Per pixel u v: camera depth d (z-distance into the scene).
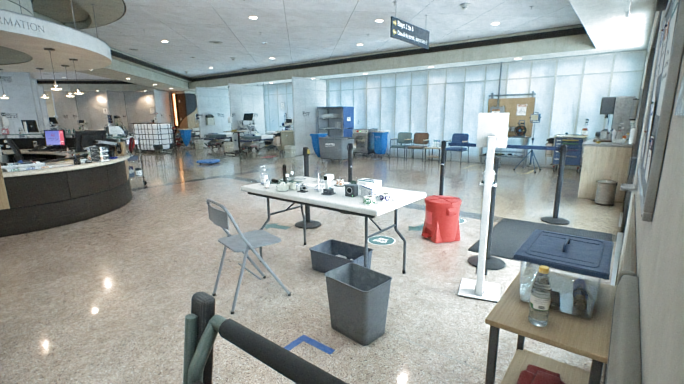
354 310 2.161
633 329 0.664
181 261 3.496
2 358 2.093
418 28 7.023
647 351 0.532
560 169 4.582
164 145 14.915
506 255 3.570
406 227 4.522
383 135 12.093
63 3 6.848
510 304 1.440
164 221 4.860
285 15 7.221
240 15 7.156
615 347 0.636
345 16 7.278
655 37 3.288
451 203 3.856
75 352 2.142
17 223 4.330
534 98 9.475
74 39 5.028
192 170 9.612
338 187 3.241
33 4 6.895
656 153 0.751
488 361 1.380
